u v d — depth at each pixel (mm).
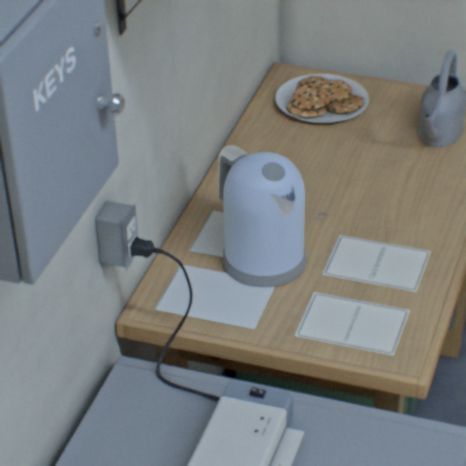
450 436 2227
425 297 2433
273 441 2131
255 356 2335
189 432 2243
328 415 2270
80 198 1870
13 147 1630
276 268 2438
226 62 2741
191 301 2319
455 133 2806
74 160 1822
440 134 2773
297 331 2364
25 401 2070
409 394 2278
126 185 2315
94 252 2230
